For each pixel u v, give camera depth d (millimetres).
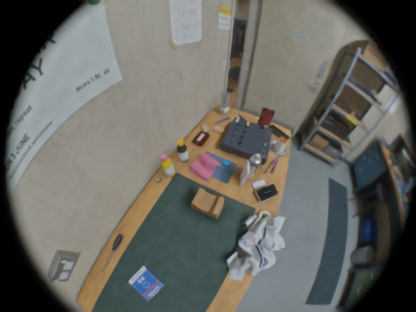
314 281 795
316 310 543
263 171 632
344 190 1443
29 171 107
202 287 340
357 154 1492
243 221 491
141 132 444
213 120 842
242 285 346
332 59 806
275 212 513
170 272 367
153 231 453
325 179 1571
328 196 1410
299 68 1160
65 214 221
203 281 354
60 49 79
